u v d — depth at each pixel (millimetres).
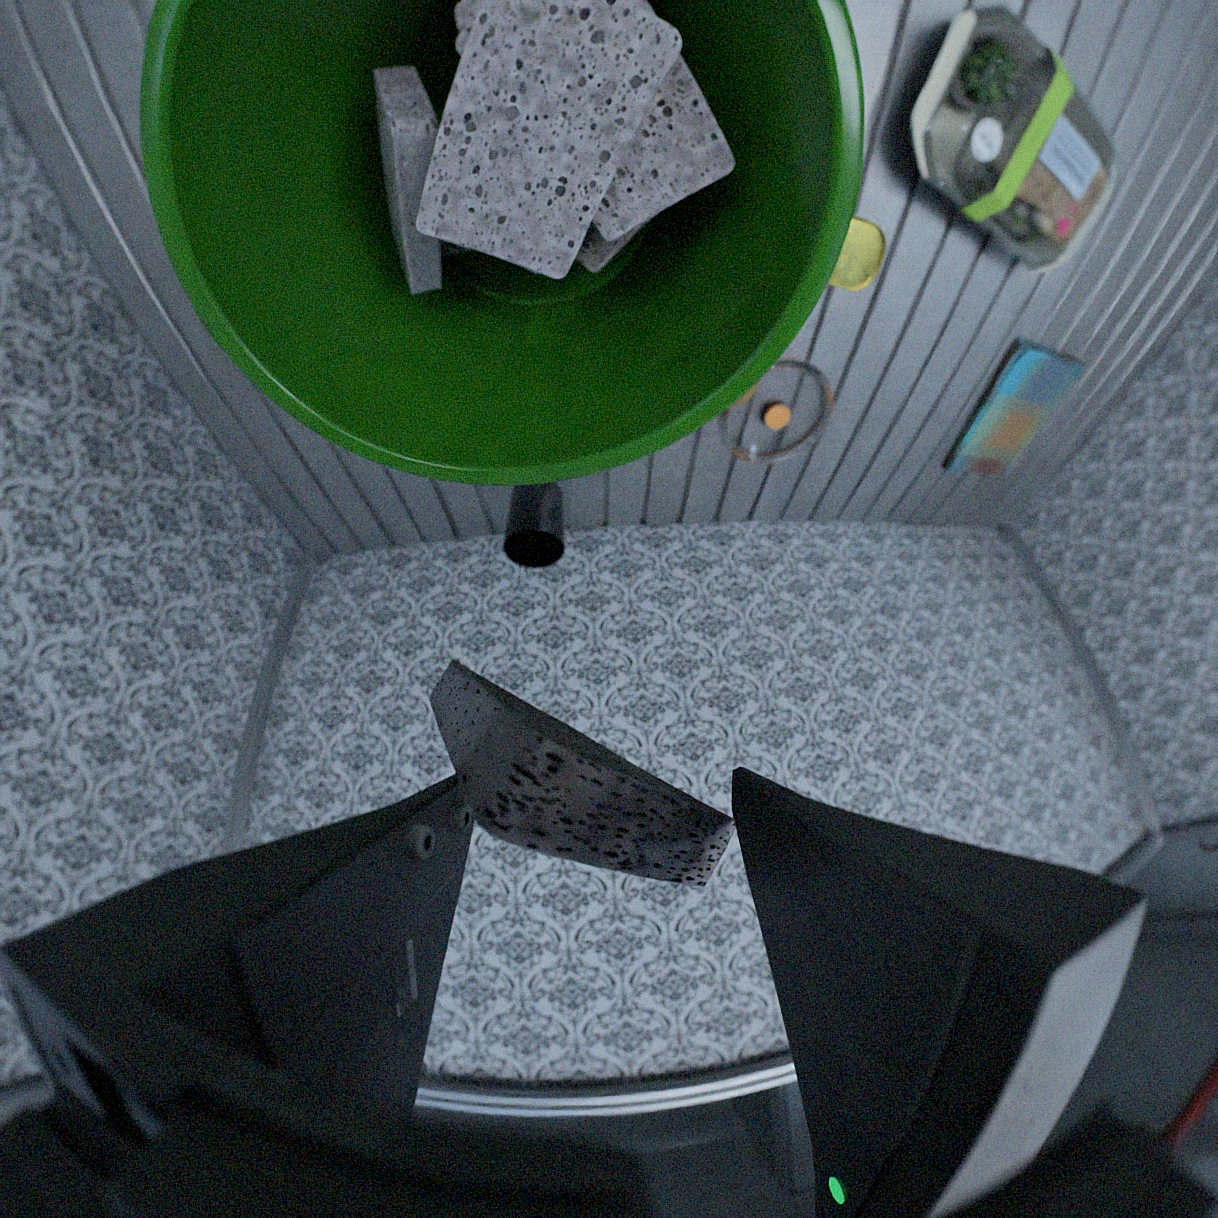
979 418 379
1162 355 217
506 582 521
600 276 274
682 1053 234
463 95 67
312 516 475
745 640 476
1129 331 218
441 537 556
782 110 74
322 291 139
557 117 78
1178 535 258
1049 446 418
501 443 198
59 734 143
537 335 262
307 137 81
